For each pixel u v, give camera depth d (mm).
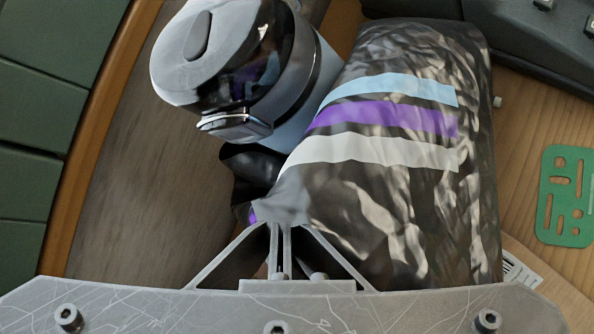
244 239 116
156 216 352
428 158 174
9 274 205
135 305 59
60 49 194
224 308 61
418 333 57
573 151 283
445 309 61
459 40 215
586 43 231
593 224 263
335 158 146
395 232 147
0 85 170
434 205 170
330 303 62
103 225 301
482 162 203
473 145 199
